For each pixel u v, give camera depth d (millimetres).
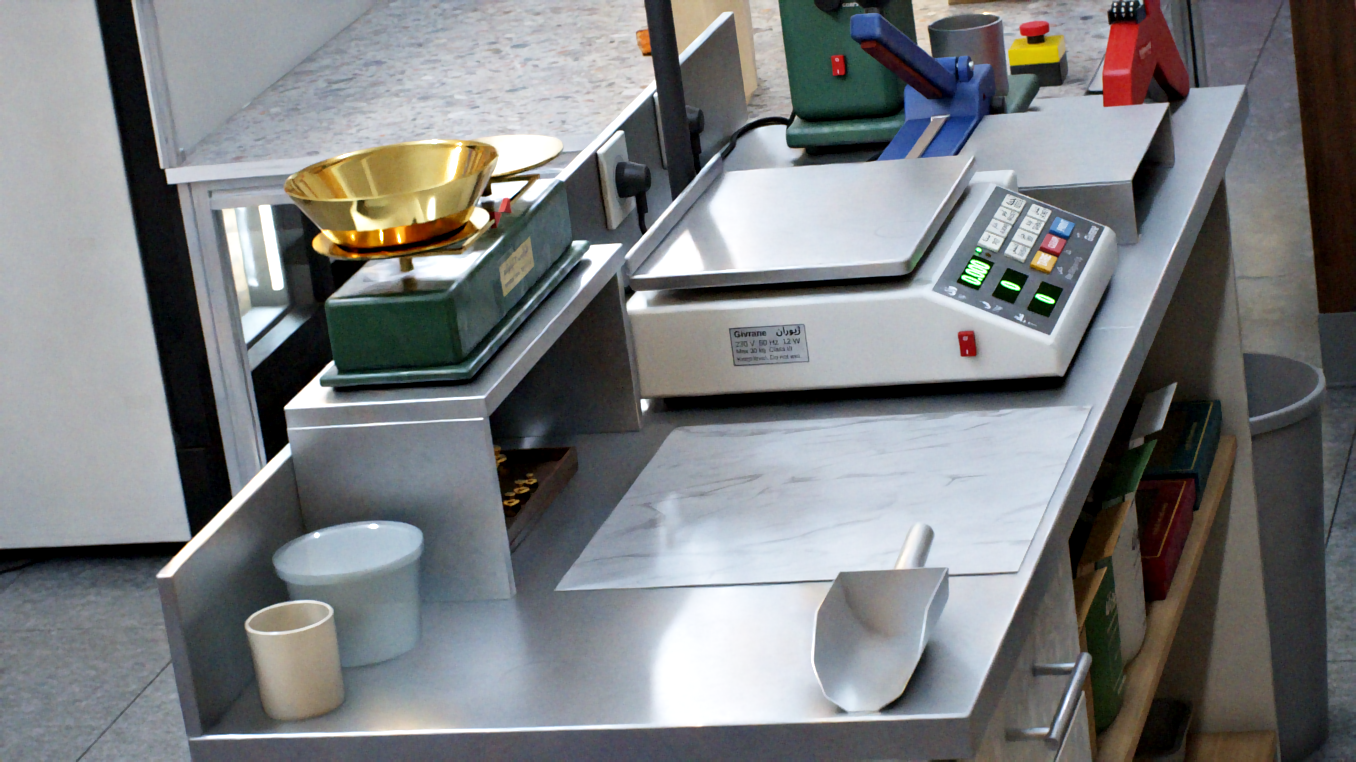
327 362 6534
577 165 3919
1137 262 3785
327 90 5820
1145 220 3924
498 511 3098
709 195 3740
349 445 3110
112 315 5974
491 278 3191
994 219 3655
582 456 3444
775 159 4370
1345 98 5982
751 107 5335
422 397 3088
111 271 5950
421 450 3096
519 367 3153
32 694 5610
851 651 2879
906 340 3454
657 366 3520
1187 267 4474
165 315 5951
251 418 5611
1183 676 4635
